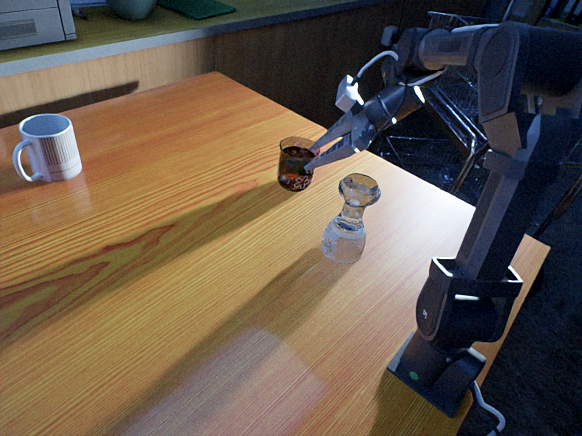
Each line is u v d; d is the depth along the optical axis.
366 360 0.568
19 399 0.467
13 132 0.846
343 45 1.920
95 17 1.181
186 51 1.260
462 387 0.509
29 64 0.934
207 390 0.505
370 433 0.495
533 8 4.629
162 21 1.237
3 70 0.901
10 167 0.763
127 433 0.457
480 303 0.471
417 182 0.925
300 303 0.625
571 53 0.363
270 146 0.949
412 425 0.509
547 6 4.634
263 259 0.682
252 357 0.547
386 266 0.711
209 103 1.063
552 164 0.371
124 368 0.511
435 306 0.462
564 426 1.417
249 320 0.589
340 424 0.498
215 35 1.313
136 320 0.563
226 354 0.545
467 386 0.504
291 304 0.621
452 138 1.431
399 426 0.506
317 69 1.858
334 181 0.881
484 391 1.473
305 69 1.787
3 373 0.485
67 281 0.594
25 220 0.670
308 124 1.056
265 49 1.526
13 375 0.485
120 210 0.720
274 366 0.542
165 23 1.228
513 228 0.406
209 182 0.816
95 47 1.028
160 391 0.496
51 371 0.495
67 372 0.497
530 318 1.765
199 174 0.831
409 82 0.649
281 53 1.608
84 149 0.838
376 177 0.916
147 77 1.202
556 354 1.642
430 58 0.568
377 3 1.957
